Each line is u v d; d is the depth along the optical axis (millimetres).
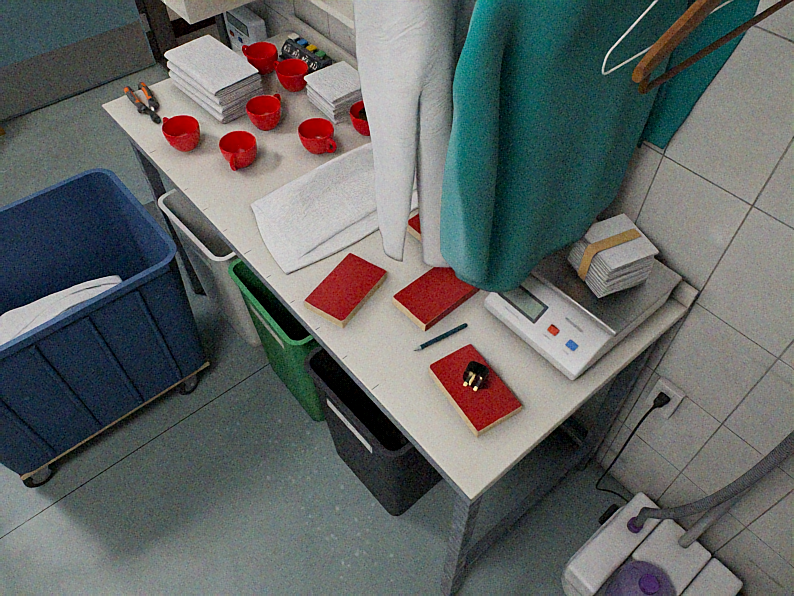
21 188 3031
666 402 1670
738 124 1165
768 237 1235
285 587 1925
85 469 2160
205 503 2085
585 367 1309
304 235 1573
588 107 985
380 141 1098
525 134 916
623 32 913
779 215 1195
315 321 1429
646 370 1717
